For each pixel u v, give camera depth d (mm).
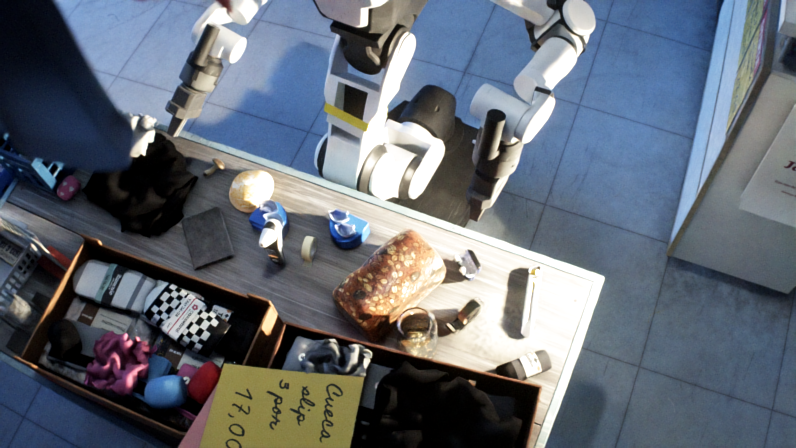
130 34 3094
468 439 1370
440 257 1656
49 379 1645
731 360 2236
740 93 1717
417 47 2921
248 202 1837
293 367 1486
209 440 1400
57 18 323
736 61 1967
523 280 1718
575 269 1719
